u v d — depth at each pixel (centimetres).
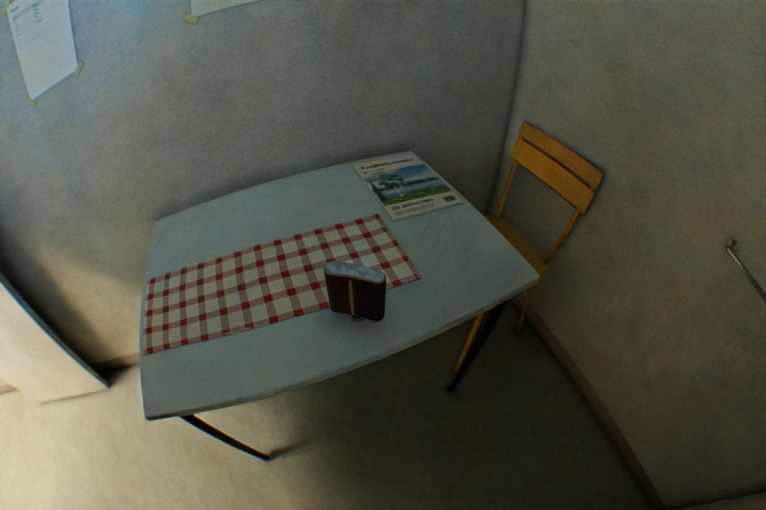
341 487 84.9
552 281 119.8
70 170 46.7
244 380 45.2
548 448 91.7
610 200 81.5
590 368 102.8
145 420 87.2
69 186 48.9
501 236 73.4
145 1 32.8
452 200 82.3
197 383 43.0
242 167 82.5
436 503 80.0
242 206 78.9
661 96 46.6
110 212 64.2
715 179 37.3
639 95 54.6
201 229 71.9
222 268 62.3
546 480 80.5
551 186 97.4
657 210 62.7
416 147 106.4
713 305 43.0
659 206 61.5
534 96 97.7
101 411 80.3
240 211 77.3
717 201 38.3
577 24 62.0
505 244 71.4
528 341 132.1
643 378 73.0
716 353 40.0
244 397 43.0
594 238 92.9
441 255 68.0
